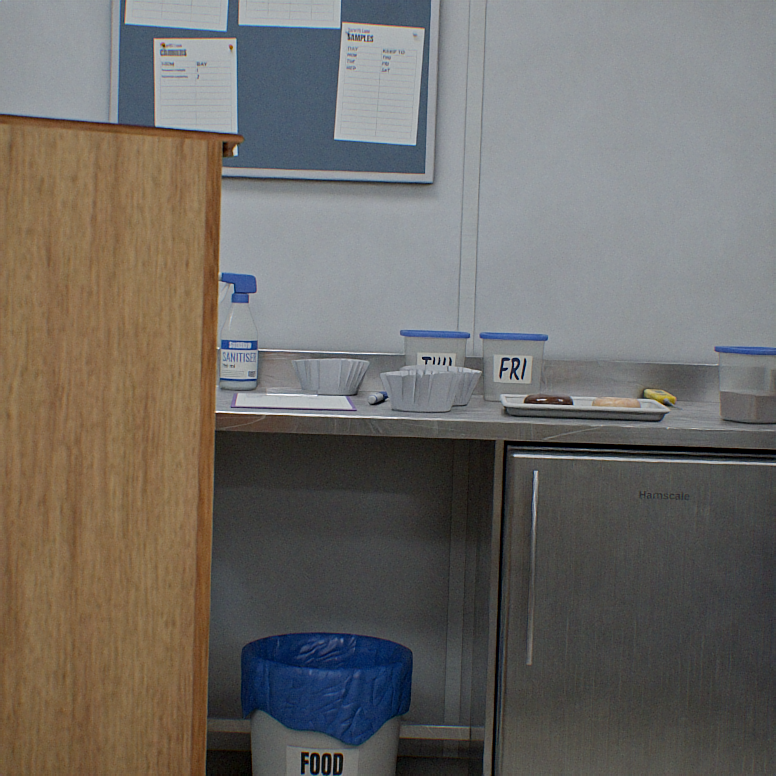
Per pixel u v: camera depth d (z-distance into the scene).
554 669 3.064
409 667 3.280
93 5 3.606
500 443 3.108
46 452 2.066
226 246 3.639
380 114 3.595
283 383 3.638
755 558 3.050
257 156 3.603
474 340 3.651
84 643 2.113
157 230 2.127
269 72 3.591
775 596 3.054
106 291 2.094
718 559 3.050
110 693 2.138
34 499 2.062
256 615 3.692
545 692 3.067
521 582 3.054
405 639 3.694
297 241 3.638
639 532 3.047
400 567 3.684
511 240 3.636
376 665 3.209
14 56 3.614
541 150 3.623
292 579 3.686
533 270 3.640
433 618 3.691
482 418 3.047
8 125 2.009
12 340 2.031
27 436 2.051
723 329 3.647
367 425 3.021
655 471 3.040
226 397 3.331
